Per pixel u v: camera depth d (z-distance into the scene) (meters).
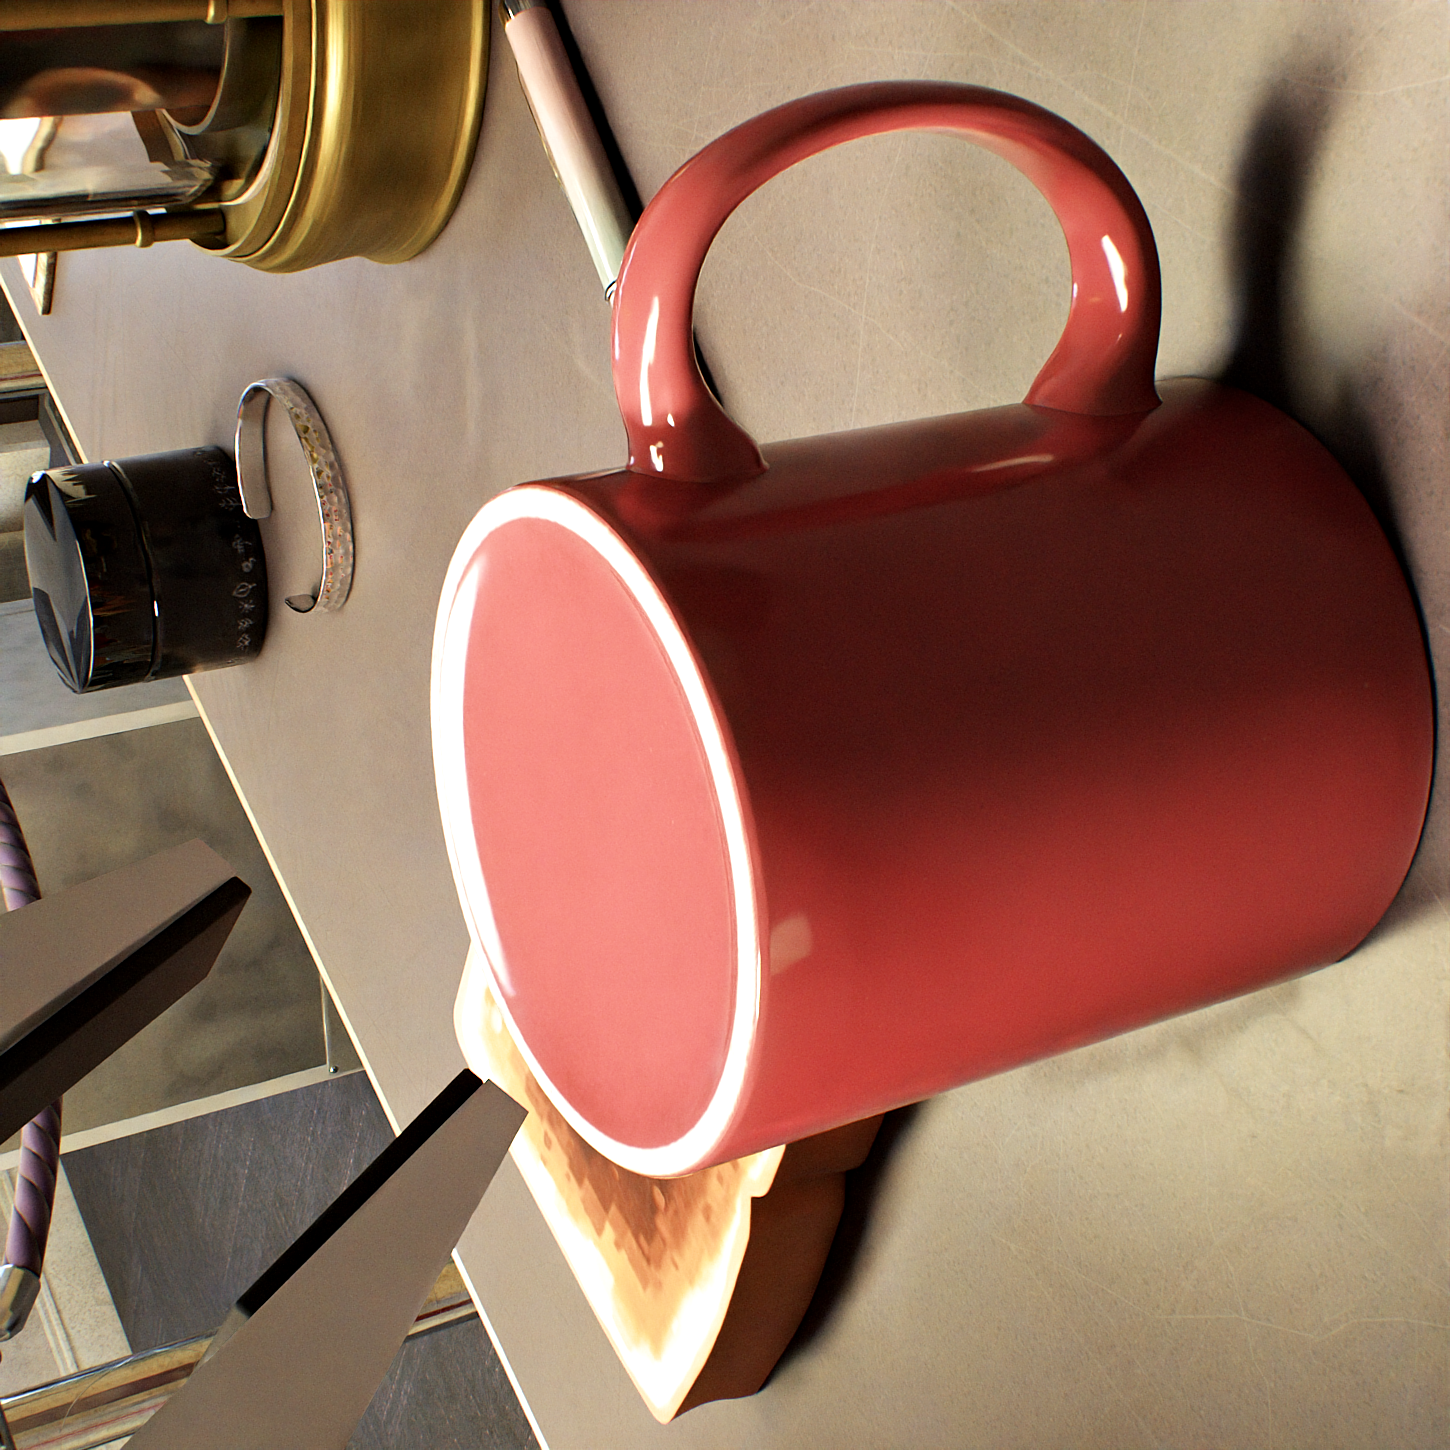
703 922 0.257
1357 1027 0.310
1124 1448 0.375
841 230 0.378
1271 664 0.275
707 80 0.404
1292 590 0.279
